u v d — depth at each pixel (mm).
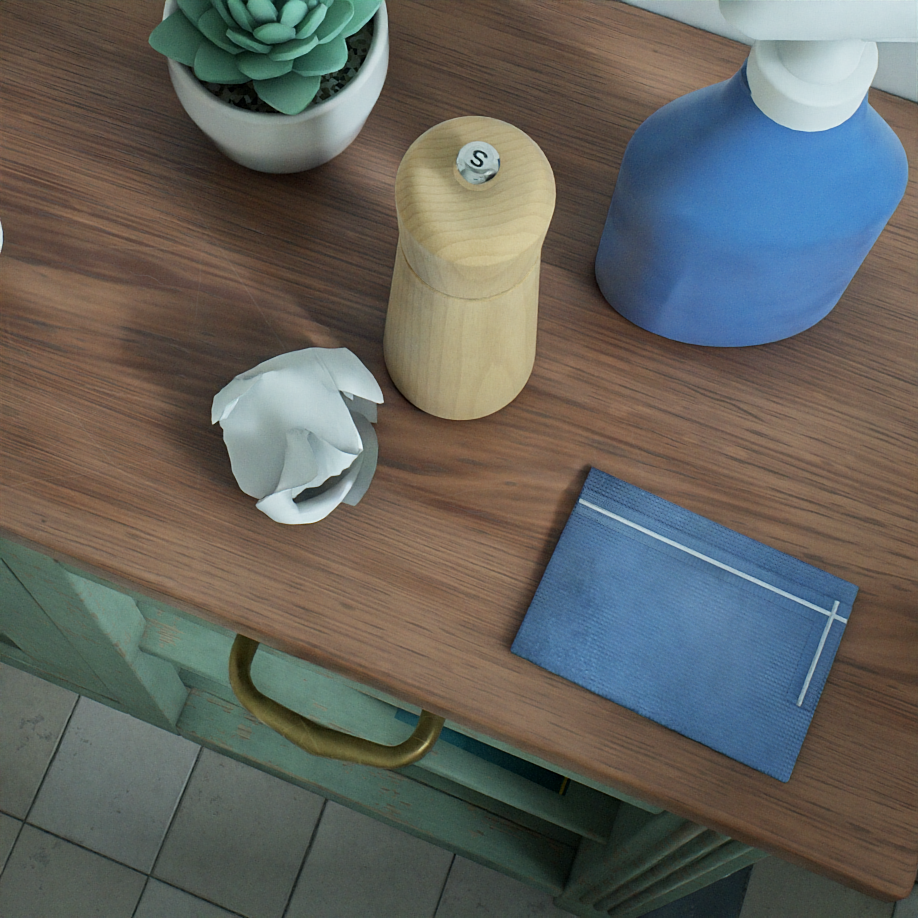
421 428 721
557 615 689
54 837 1455
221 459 717
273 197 760
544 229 586
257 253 750
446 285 605
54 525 707
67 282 746
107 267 748
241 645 798
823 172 609
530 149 587
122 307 742
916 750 673
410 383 703
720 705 675
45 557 889
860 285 742
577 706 679
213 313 740
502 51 785
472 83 779
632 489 708
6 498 711
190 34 709
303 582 698
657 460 715
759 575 693
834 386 726
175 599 701
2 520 709
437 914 1431
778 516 706
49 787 1470
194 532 706
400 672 684
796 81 565
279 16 687
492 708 679
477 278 593
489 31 788
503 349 662
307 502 694
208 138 748
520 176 582
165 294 744
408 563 700
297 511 687
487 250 577
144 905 1435
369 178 762
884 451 716
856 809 665
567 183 761
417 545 703
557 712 678
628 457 716
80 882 1443
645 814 929
